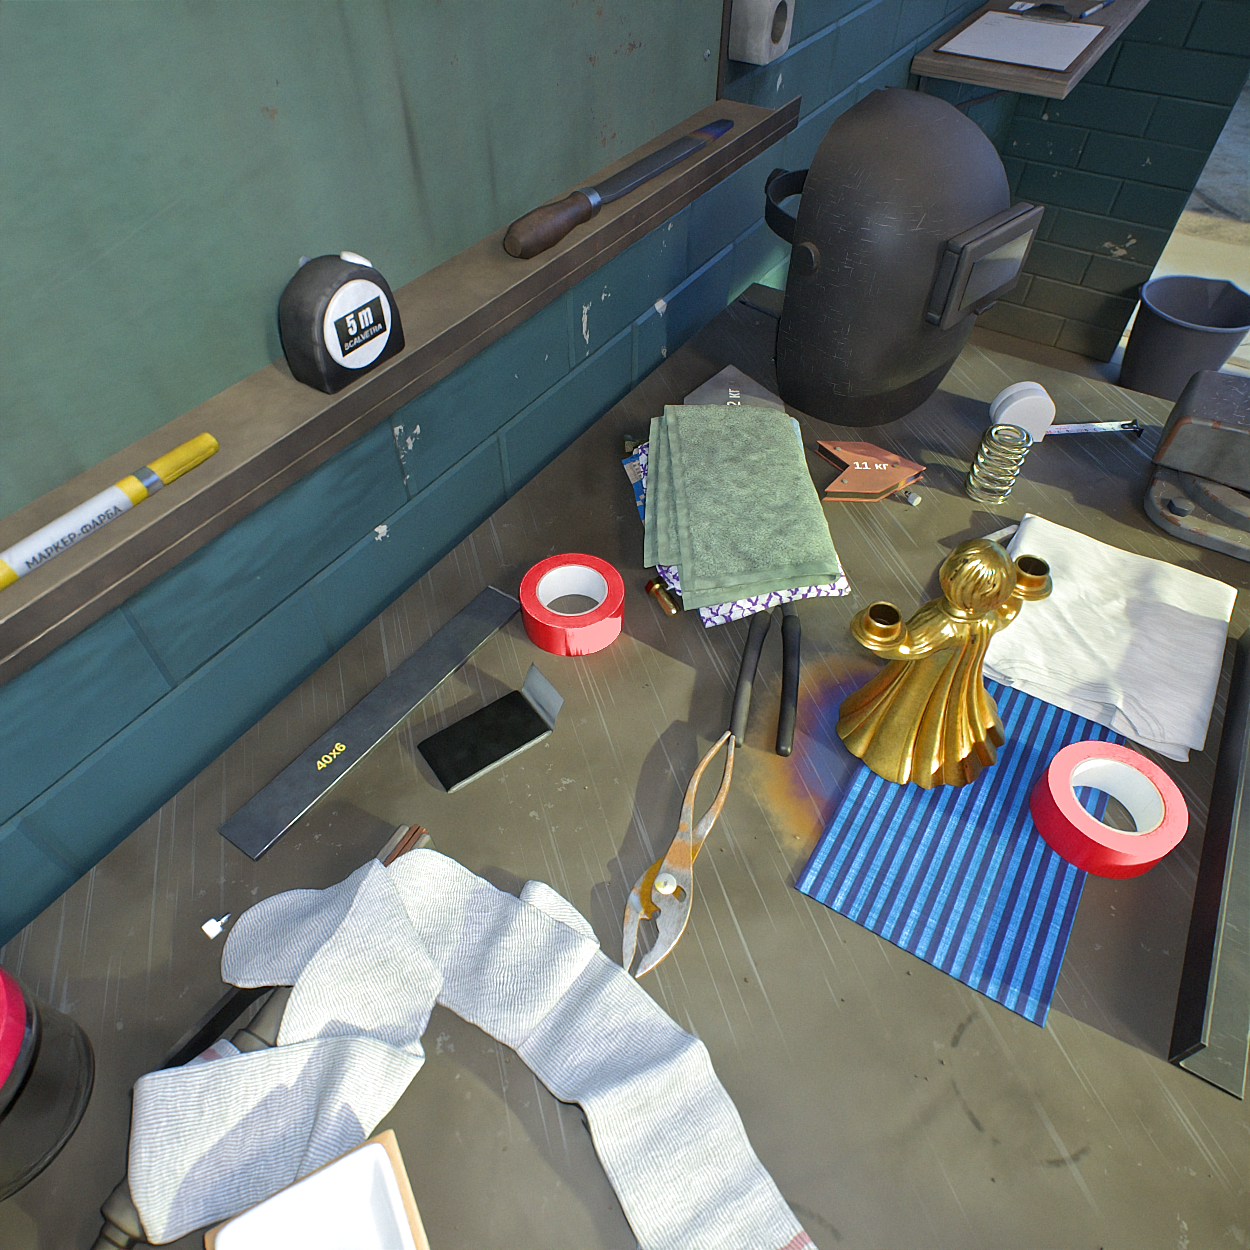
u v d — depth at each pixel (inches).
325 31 19.65
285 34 18.88
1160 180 89.89
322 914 21.60
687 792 24.79
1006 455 32.56
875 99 32.00
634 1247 18.06
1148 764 24.35
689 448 33.03
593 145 29.87
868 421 37.45
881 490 33.98
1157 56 83.93
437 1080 20.15
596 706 27.48
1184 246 125.06
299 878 23.50
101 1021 21.01
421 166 23.65
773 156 45.55
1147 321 92.64
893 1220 18.41
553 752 26.29
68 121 16.03
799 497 31.00
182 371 20.01
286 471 19.18
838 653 29.05
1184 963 22.06
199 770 27.53
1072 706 27.38
